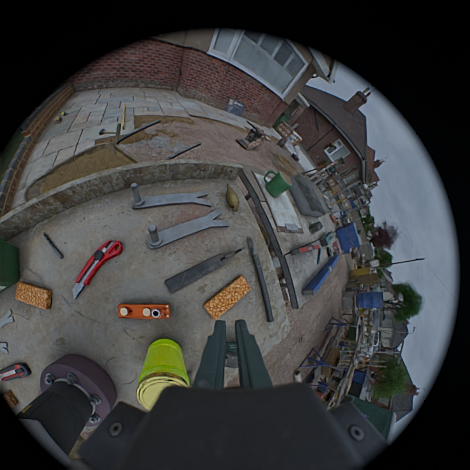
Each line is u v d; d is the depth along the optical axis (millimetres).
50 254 134
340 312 2458
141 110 980
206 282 267
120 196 213
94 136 678
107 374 151
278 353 1321
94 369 133
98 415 90
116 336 180
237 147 1695
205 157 1340
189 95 1479
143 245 227
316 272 489
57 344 116
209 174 293
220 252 289
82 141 610
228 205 320
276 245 407
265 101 1675
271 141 2619
